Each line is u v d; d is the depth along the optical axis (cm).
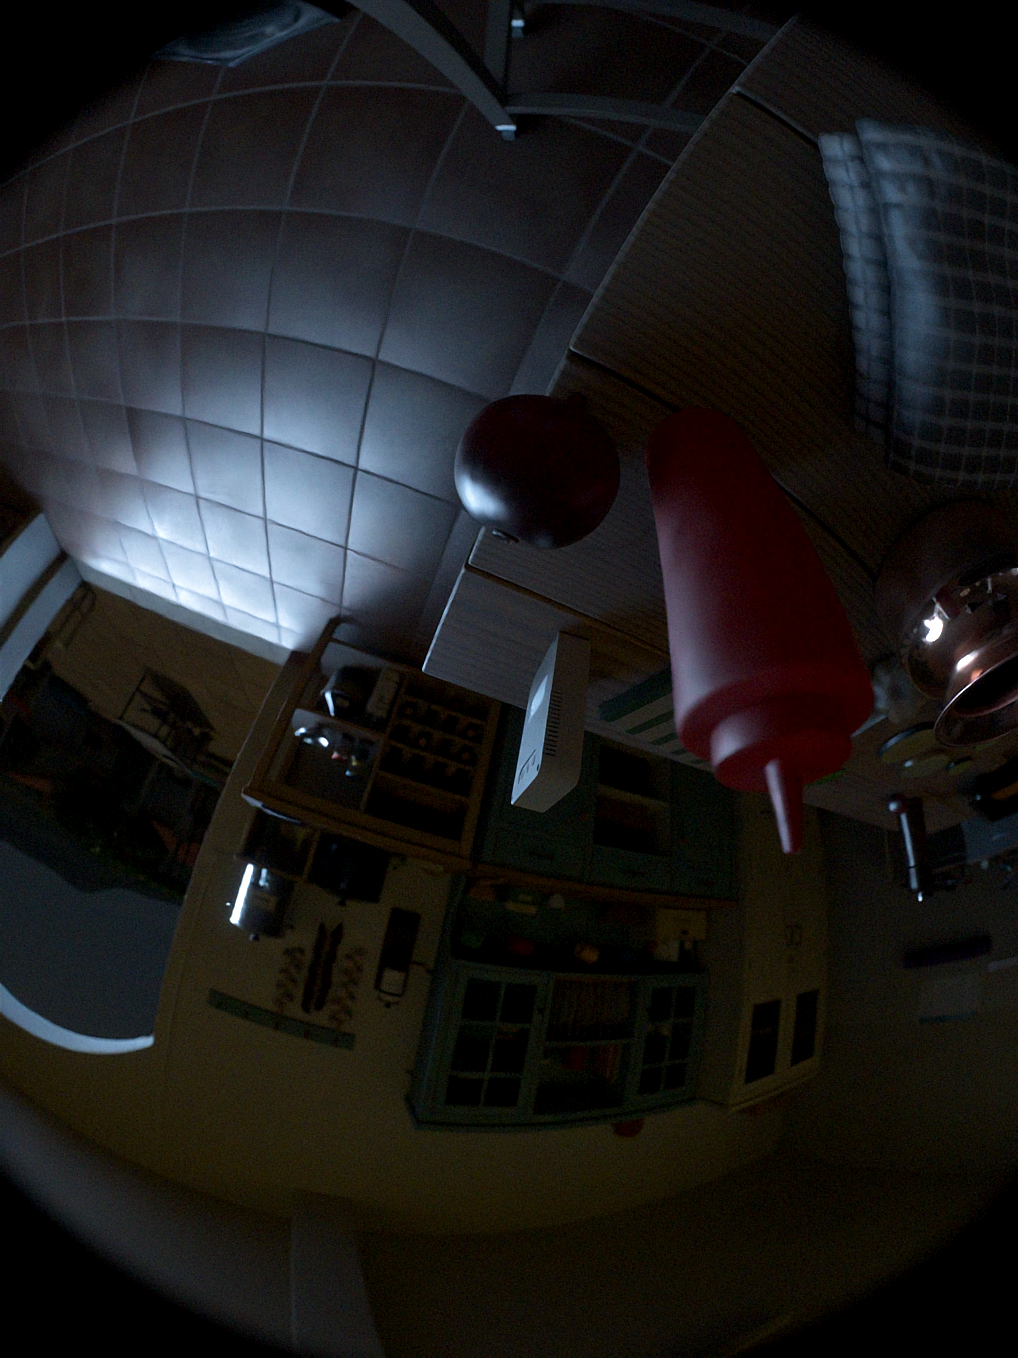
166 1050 84.7
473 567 27.9
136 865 479.2
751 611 8.6
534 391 87.3
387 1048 129.0
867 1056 133.5
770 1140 138.9
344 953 145.5
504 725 190.1
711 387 15.2
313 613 175.2
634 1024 148.3
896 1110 86.7
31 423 80.0
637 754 218.9
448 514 122.8
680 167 7.1
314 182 41.5
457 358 82.0
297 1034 116.4
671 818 194.2
